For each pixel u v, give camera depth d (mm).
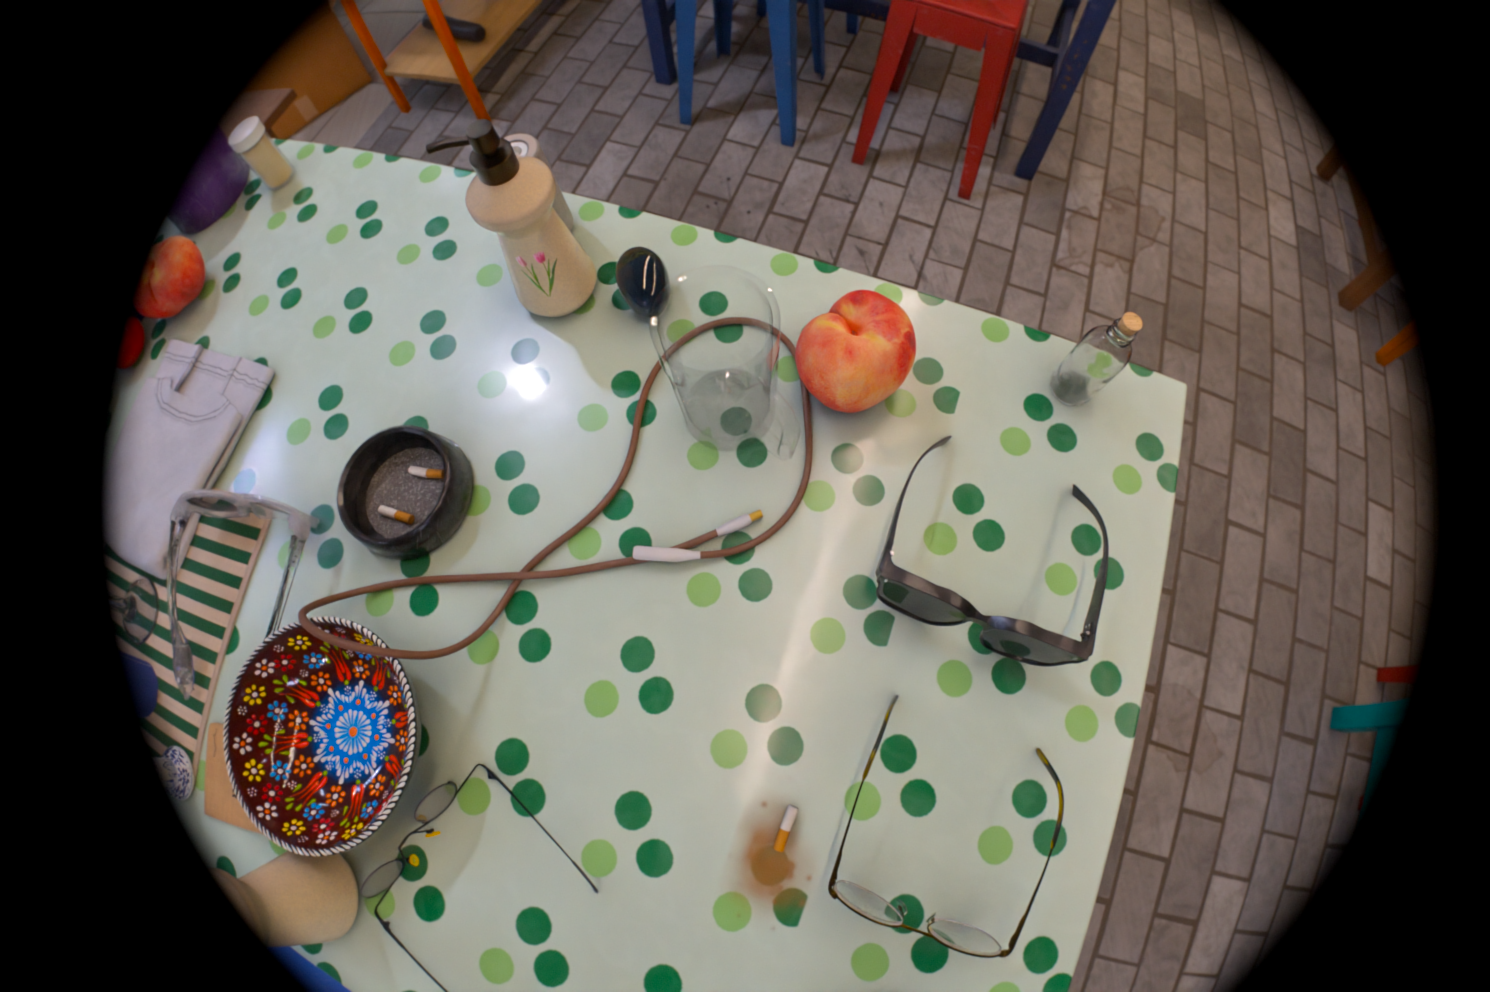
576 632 430
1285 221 1492
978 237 1446
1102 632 428
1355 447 1277
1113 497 460
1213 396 1315
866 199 1479
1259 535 1212
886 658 424
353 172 574
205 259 546
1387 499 1235
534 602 436
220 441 460
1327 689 1106
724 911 374
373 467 463
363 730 396
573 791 397
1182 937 970
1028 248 1436
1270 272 1432
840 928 370
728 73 1632
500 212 391
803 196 1484
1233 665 1127
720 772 401
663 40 1479
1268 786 1050
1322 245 1473
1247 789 1050
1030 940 365
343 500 430
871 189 1490
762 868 381
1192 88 1660
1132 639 426
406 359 500
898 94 1604
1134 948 970
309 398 490
